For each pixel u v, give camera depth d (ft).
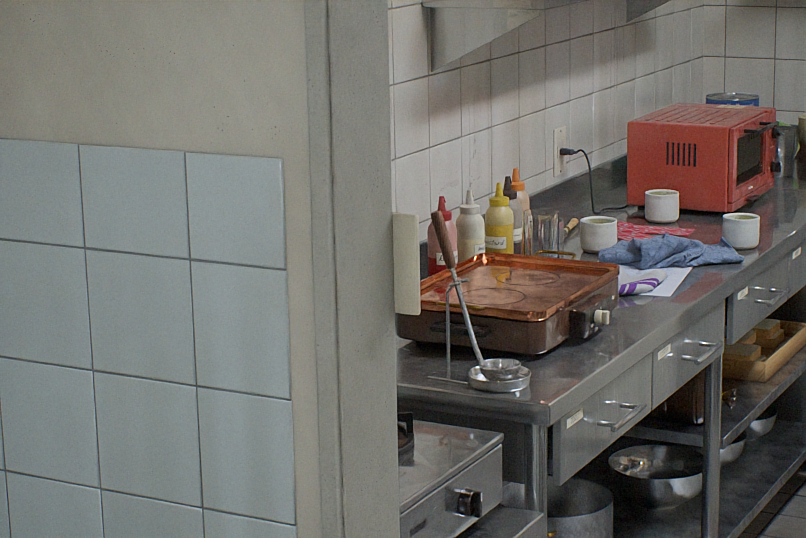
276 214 6.341
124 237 6.696
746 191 14.092
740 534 14.265
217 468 6.725
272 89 6.248
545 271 11.097
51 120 6.759
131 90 6.546
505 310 10.022
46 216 6.860
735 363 13.788
